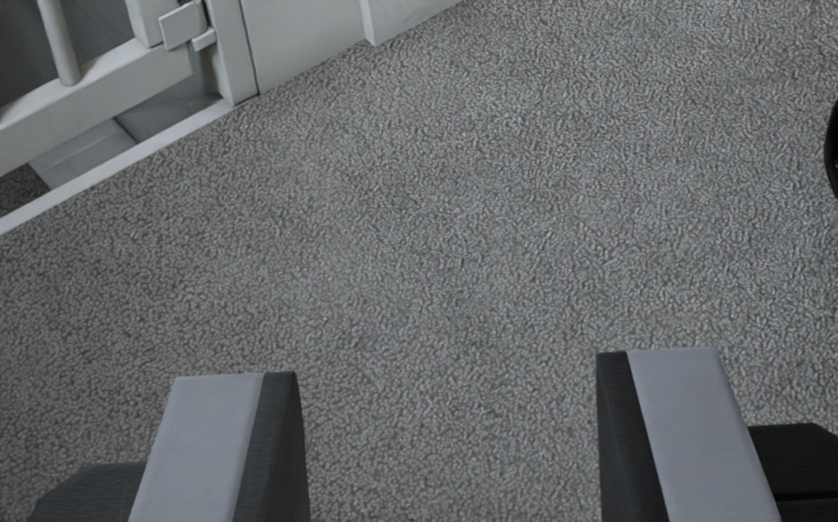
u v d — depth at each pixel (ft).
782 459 0.412
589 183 5.821
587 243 5.683
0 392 5.548
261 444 0.397
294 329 5.589
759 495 0.361
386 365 5.483
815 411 5.261
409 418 5.367
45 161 7.027
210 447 0.397
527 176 5.859
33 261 5.833
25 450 5.419
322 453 5.323
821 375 5.329
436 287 5.635
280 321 5.611
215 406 0.417
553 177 5.848
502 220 5.764
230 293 5.691
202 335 5.606
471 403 5.378
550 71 6.113
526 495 5.183
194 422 0.410
